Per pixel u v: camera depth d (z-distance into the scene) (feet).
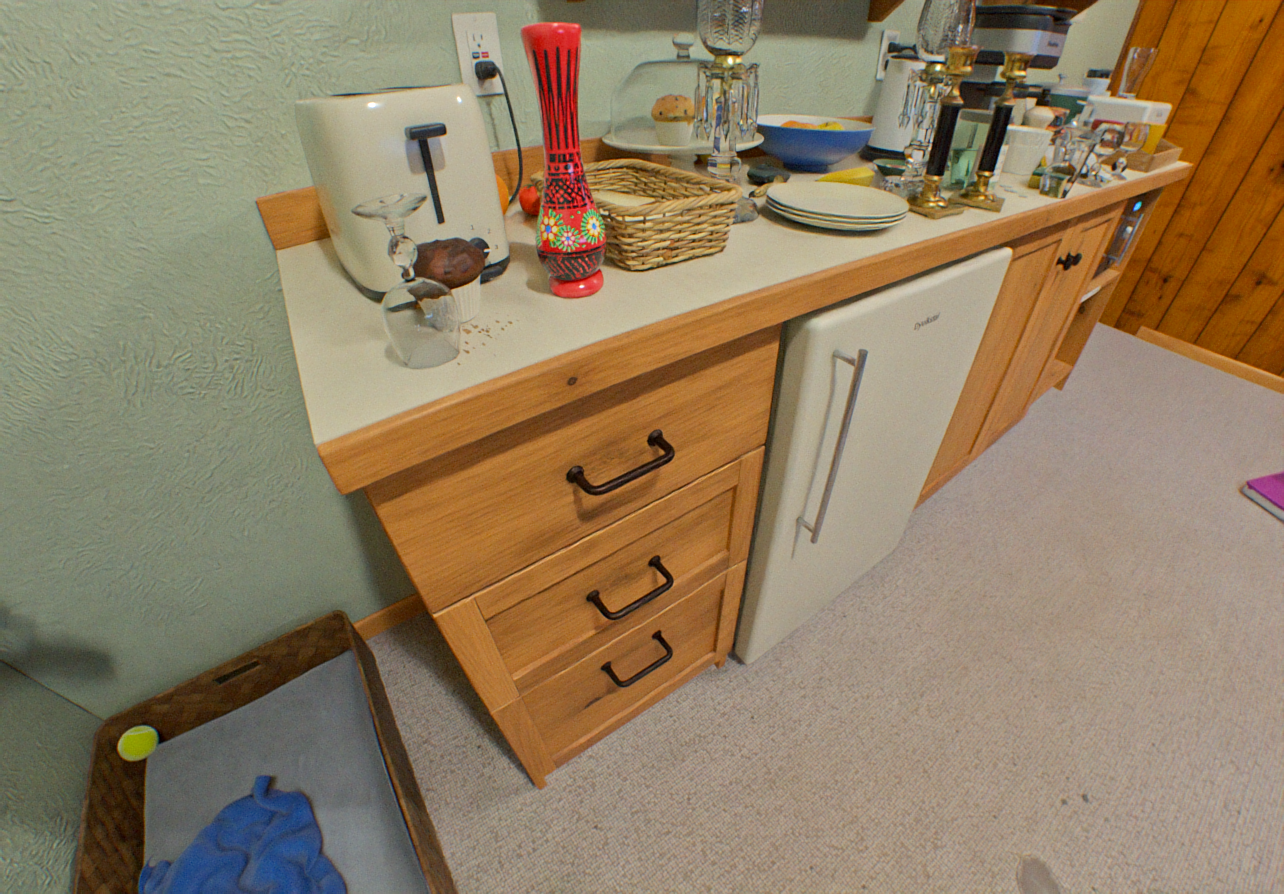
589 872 2.695
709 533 2.452
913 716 3.343
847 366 2.178
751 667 3.702
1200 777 2.858
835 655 3.744
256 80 1.930
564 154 1.372
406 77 2.252
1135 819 2.719
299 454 2.895
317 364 1.363
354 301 1.703
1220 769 2.880
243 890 2.195
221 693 3.182
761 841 2.804
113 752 2.754
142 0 1.604
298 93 2.040
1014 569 4.267
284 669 3.407
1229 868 2.471
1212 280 6.662
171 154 1.885
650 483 1.936
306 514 3.107
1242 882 2.413
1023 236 2.884
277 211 2.179
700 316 1.530
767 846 2.781
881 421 2.700
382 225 1.481
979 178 2.599
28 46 1.489
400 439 1.160
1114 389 6.505
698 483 2.124
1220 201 6.257
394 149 1.389
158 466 2.439
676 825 2.889
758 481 2.409
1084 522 4.652
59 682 2.610
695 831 2.860
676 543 2.323
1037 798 2.868
